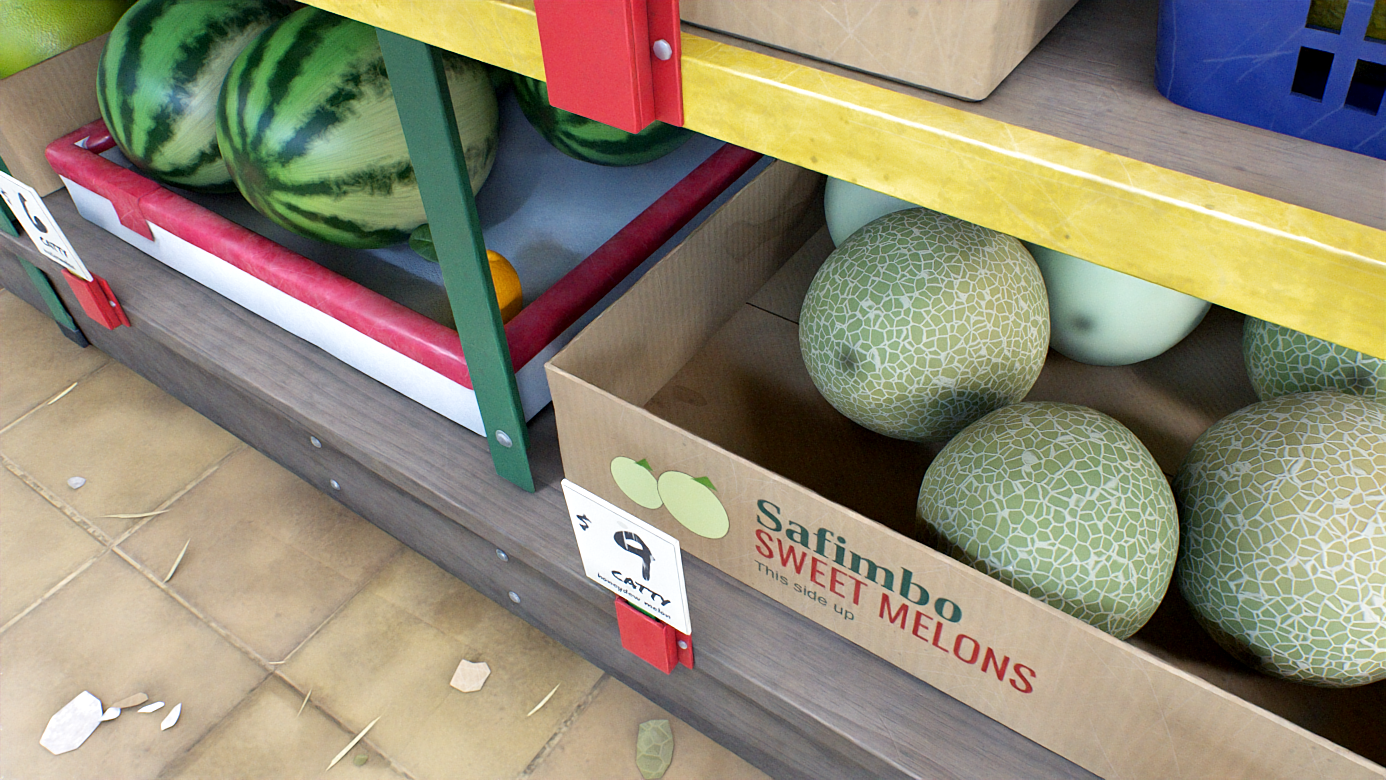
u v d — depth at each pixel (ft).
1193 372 2.297
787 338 2.428
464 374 2.109
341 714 2.265
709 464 1.777
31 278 3.064
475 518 2.114
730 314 2.478
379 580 2.520
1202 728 1.447
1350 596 1.474
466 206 1.642
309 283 2.316
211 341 2.537
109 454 2.858
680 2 0.971
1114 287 2.036
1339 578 1.476
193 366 2.717
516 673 2.323
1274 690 1.741
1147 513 1.556
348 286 2.302
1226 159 0.788
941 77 0.859
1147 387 2.269
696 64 0.935
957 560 1.626
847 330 1.888
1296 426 1.592
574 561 2.020
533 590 2.263
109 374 3.098
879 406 1.928
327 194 2.250
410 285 2.537
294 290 2.353
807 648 1.862
